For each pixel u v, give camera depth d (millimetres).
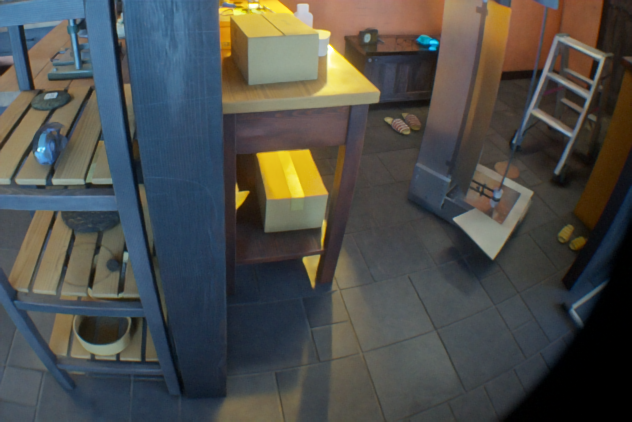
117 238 932
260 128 1056
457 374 830
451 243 1401
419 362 923
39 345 803
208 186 586
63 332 957
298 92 1020
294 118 1050
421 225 1543
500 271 1182
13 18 492
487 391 720
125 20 481
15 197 610
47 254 868
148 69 508
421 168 1604
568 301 864
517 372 732
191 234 624
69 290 766
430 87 2549
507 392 680
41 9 491
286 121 1052
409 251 1413
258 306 1265
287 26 1118
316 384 935
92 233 947
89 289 1069
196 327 741
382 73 2483
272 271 1420
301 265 1435
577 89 1510
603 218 831
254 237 1357
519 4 2702
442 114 1483
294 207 1328
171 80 516
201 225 617
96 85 531
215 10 483
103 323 991
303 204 1325
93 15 493
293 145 1084
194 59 506
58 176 643
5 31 2047
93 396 913
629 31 1830
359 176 1946
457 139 1431
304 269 1413
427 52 2411
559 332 788
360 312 1178
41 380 943
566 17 2689
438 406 745
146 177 574
